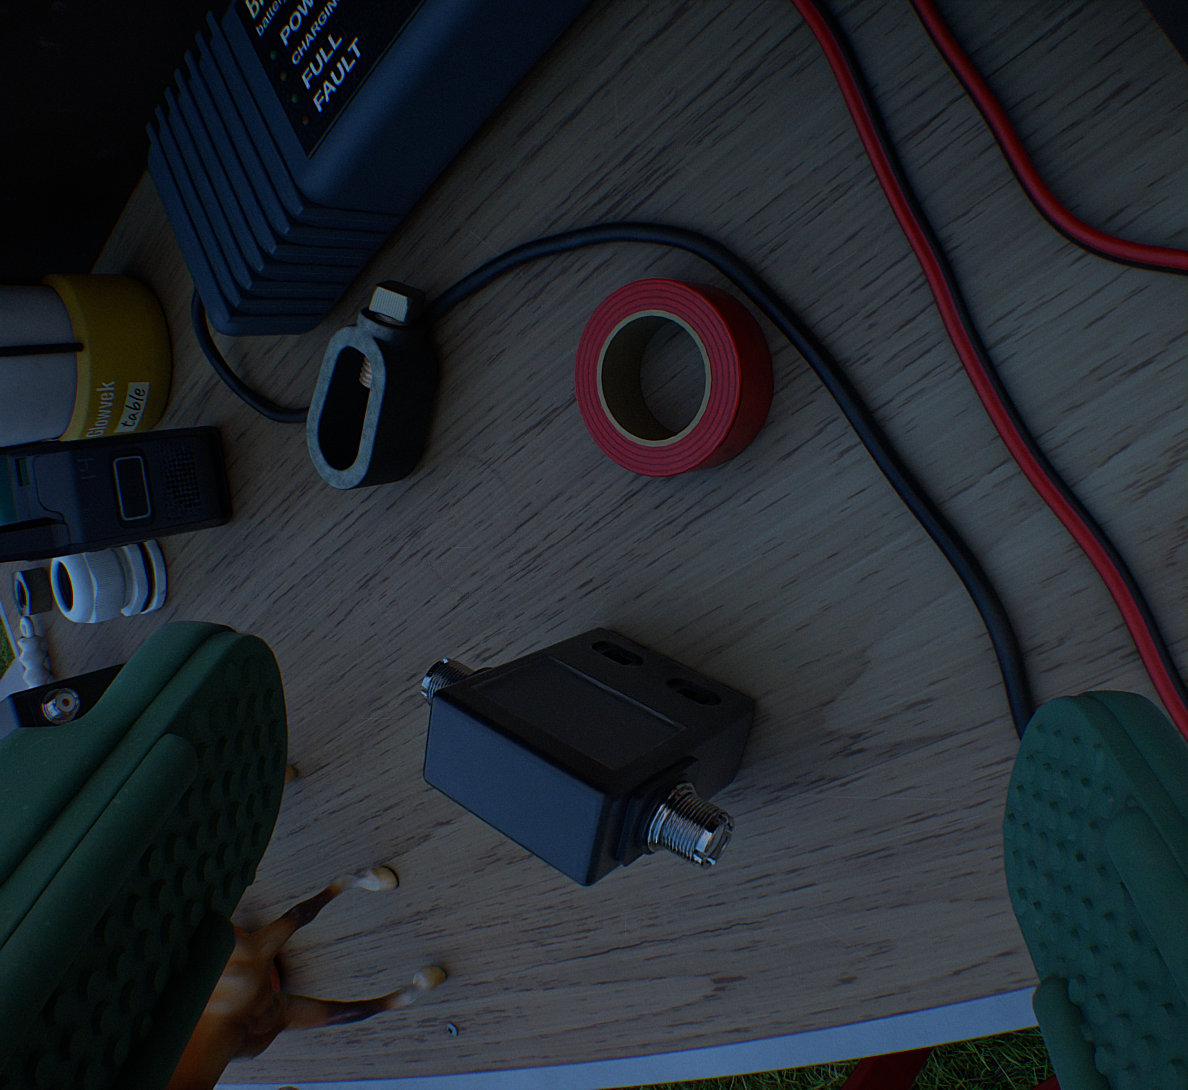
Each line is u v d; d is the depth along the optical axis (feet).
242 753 0.310
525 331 0.993
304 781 1.409
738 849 0.952
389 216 1.003
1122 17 0.604
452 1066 1.337
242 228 0.976
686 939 1.015
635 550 0.961
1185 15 0.395
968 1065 3.454
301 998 1.166
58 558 1.457
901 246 0.745
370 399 1.017
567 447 0.988
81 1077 0.206
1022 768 0.335
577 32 0.885
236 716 0.304
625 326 0.847
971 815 0.797
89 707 1.632
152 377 1.393
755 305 0.833
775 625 0.882
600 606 1.000
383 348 1.000
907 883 0.845
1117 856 0.243
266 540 1.348
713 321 0.791
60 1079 0.198
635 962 1.068
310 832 1.429
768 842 0.929
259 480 1.333
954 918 0.822
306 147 0.894
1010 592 0.745
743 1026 0.991
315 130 0.882
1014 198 0.684
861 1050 0.901
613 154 0.889
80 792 0.229
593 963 1.110
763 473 0.860
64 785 0.226
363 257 1.051
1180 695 0.664
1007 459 0.728
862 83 0.724
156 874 0.249
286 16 0.882
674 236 0.846
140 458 1.237
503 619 1.088
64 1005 0.199
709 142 0.827
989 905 0.799
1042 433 0.707
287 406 1.262
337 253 1.016
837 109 0.752
